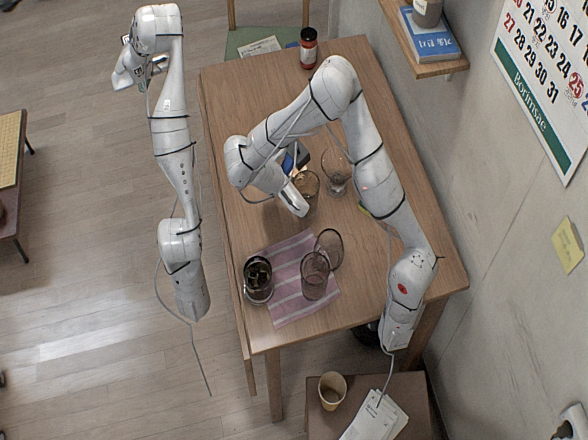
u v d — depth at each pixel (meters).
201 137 2.758
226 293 2.323
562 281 1.117
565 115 1.006
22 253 2.321
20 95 2.916
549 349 1.206
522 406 1.372
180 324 2.246
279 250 1.578
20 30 3.214
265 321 1.469
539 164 1.137
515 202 1.266
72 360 2.148
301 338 1.446
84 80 2.970
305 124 1.088
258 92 1.897
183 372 2.142
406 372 1.702
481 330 1.565
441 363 1.938
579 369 1.092
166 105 1.147
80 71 3.008
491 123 1.316
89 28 3.204
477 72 1.338
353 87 1.060
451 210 1.648
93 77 2.981
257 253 1.572
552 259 1.144
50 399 2.060
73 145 2.727
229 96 1.886
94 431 2.006
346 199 1.674
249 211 1.646
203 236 2.463
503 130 1.265
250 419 2.054
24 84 2.961
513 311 1.357
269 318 1.473
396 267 1.195
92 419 2.029
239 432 2.028
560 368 1.168
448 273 1.550
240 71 1.950
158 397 2.086
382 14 1.929
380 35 1.992
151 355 2.173
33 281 2.326
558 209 1.093
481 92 1.337
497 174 1.331
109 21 3.235
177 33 1.121
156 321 2.250
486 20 1.244
